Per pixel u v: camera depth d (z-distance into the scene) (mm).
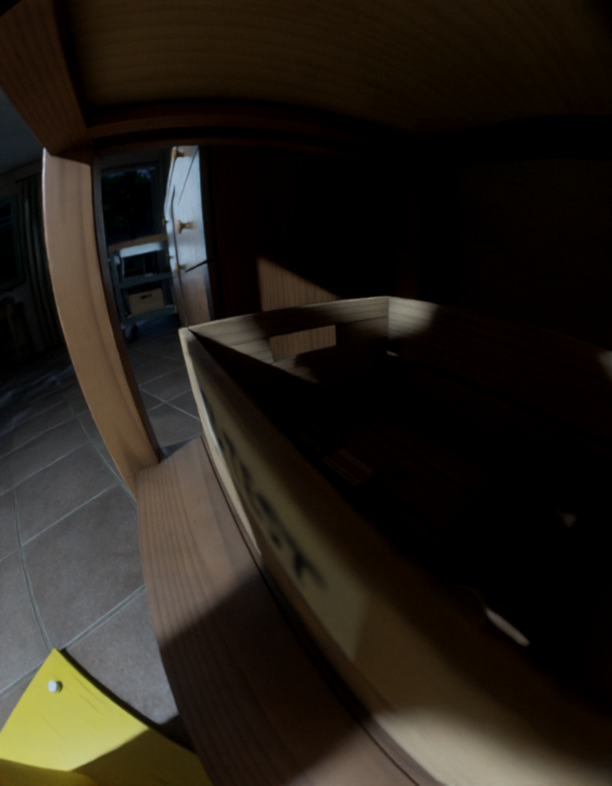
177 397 963
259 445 82
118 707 150
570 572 167
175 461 369
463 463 324
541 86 104
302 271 521
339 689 130
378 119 256
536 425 256
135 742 115
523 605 156
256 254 461
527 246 359
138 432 331
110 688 176
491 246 418
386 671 51
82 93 88
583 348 191
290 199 445
